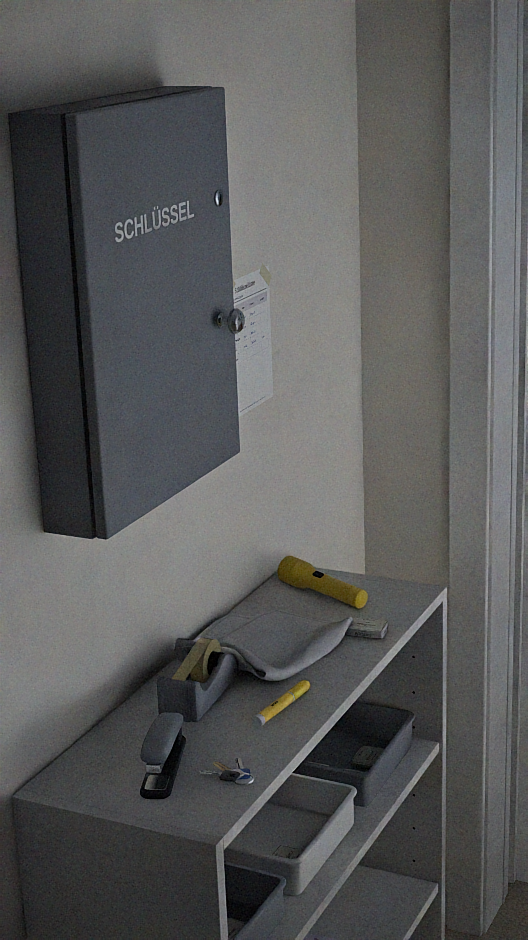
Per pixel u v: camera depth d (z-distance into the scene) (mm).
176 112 1827
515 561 2901
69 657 1911
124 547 2009
